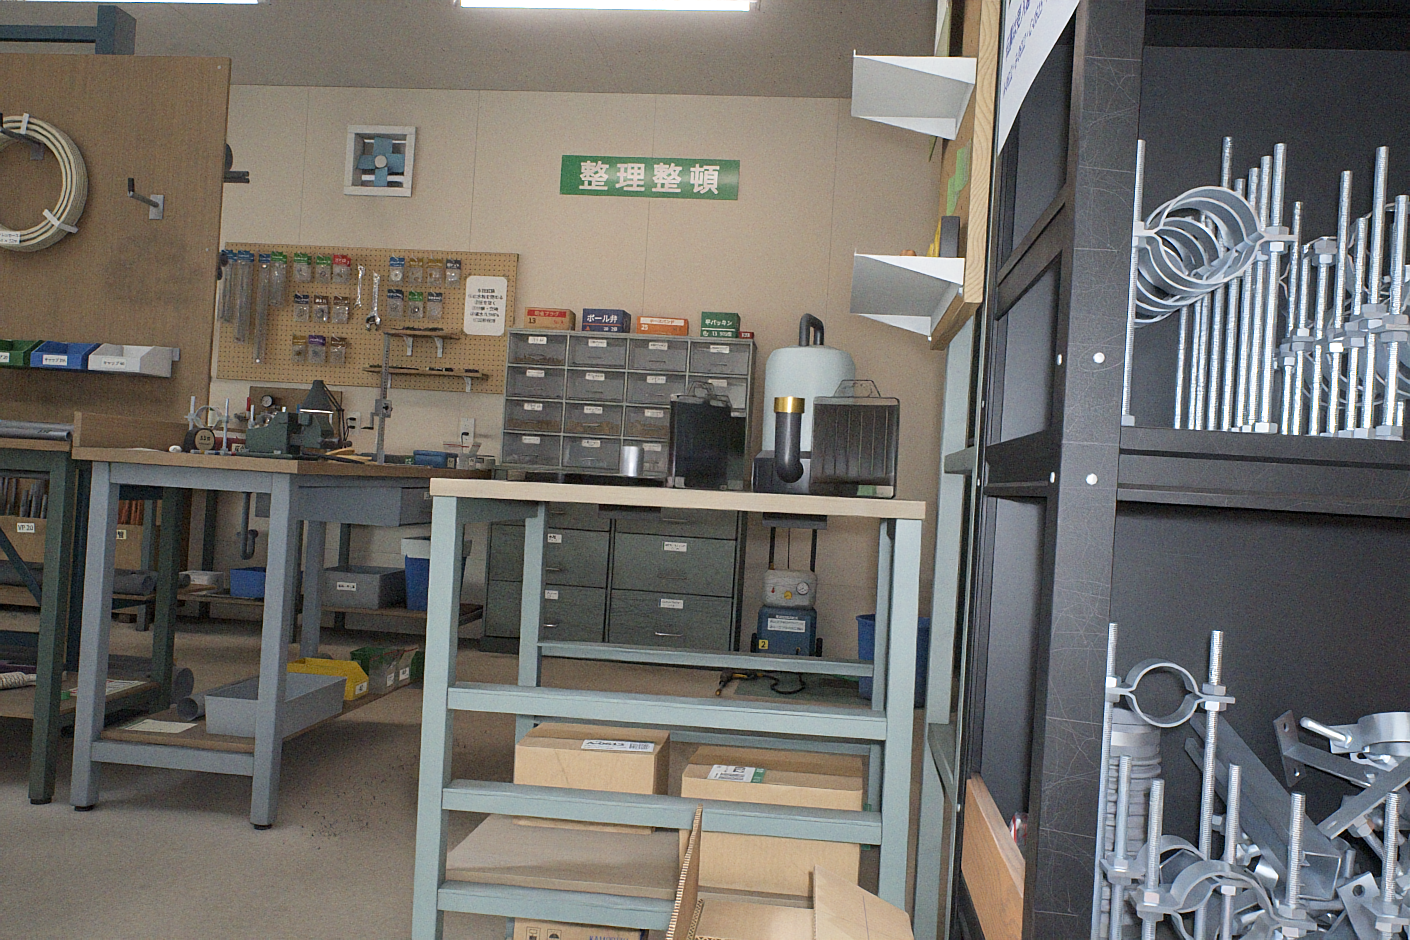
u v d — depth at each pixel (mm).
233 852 2373
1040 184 1193
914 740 3874
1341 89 1160
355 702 3081
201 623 5512
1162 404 1175
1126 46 772
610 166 5525
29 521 5417
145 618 5166
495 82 5490
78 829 2455
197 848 2384
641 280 5502
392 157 5662
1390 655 1146
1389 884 809
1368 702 1148
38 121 3109
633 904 1298
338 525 5658
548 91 5581
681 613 5089
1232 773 869
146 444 2803
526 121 5580
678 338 5205
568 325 5316
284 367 5678
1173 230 1046
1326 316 1044
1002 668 1190
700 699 1322
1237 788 867
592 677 4700
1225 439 764
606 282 5522
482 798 1314
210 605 5729
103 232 3170
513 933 1724
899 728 1259
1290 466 763
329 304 5656
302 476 2593
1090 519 770
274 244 5694
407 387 5603
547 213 5561
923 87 1359
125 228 3162
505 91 5595
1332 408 970
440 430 5606
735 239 5453
